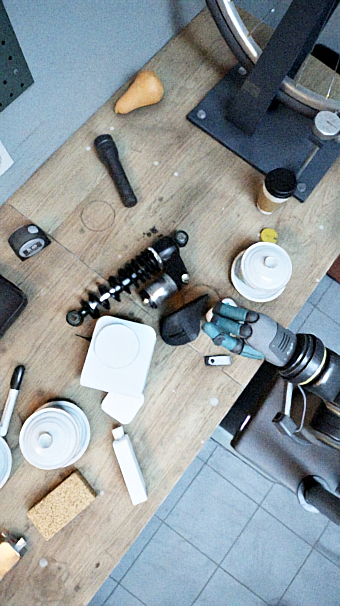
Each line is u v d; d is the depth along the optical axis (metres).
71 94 0.697
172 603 1.394
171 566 1.420
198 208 0.769
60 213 0.743
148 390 0.689
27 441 0.586
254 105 0.716
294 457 0.894
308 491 0.860
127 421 0.653
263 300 0.721
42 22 0.536
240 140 0.795
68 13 0.564
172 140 0.795
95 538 0.632
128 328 0.619
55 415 0.600
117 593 1.386
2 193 0.720
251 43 0.663
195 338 0.692
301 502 0.868
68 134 0.773
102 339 0.612
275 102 0.801
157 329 0.712
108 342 0.611
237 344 0.389
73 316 0.684
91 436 0.665
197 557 1.434
